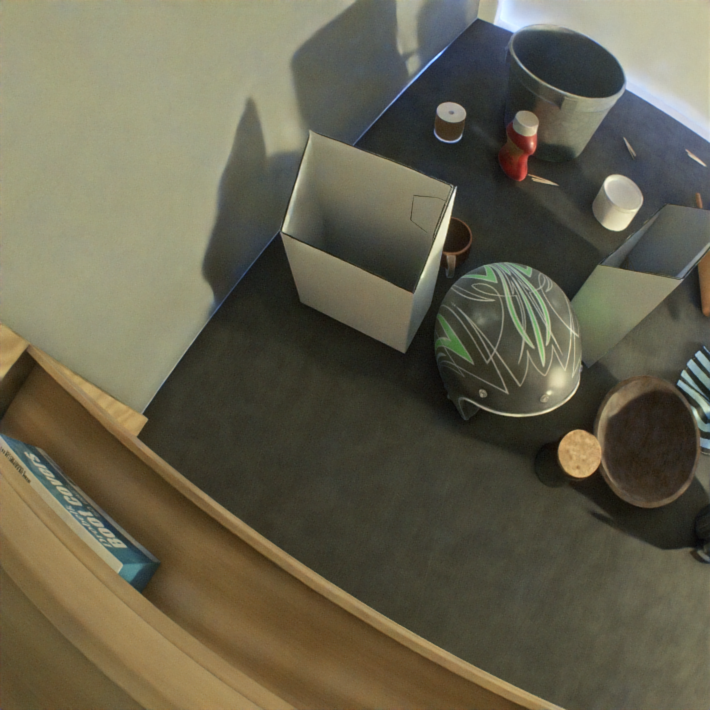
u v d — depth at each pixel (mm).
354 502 924
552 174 1155
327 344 1023
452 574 877
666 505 897
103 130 533
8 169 435
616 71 983
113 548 453
